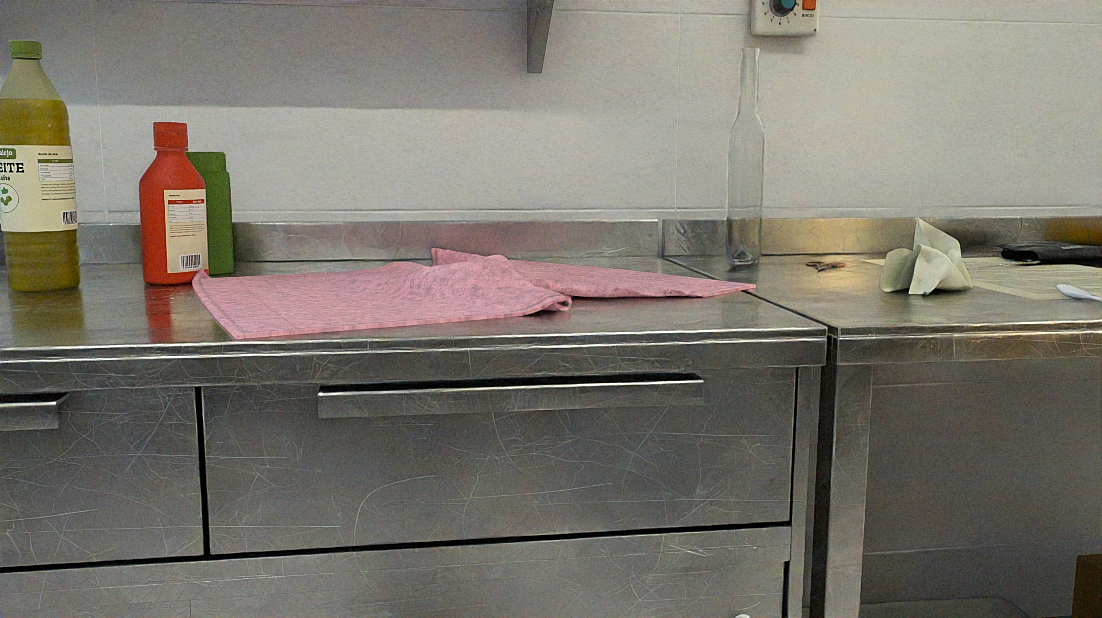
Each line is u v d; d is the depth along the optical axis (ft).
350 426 2.987
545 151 5.150
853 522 3.309
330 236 4.844
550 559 3.161
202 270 4.041
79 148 4.792
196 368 2.792
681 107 5.225
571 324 3.094
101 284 3.980
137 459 2.903
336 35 4.894
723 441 3.188
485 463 3.073
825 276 4.320
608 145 5.197
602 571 3.194
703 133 5.267
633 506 3.175
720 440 3.186
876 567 5.856
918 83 5.412
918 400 5.723
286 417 2.953
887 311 3.371
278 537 3.008
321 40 4.887
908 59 5.381
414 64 4.975
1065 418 5.894
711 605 3.305
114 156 4.823
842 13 5.281
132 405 2.876
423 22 4.950
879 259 5.009
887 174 5.469
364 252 4.882
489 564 3.129
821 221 5.233
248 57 4.846
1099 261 4.884
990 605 5.032
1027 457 5.897
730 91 5.253
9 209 3.665
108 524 2.921
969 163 5.535
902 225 5.309
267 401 2.936
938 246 3.950
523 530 3.129
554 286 3.582
